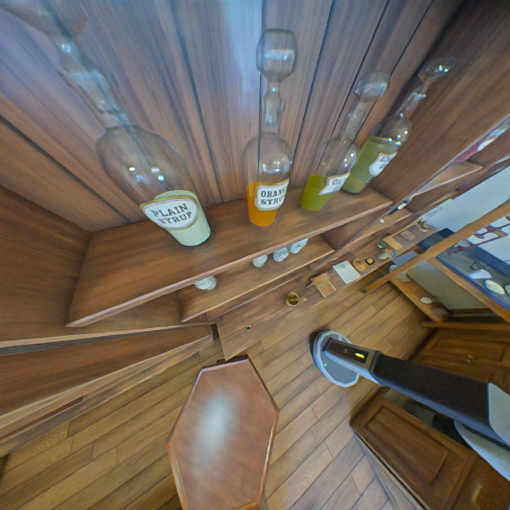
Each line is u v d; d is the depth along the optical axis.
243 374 0.834
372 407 1.184
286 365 1.414
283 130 0.218
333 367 1.242
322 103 0.211
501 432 0.382
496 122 0.190
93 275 0.173
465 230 0.948
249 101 0.170
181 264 0.191
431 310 1.676
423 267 1.801
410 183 0.292
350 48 0.171
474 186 1.226
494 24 0.169
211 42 0.125
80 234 0.196
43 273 0.142
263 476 0.624
